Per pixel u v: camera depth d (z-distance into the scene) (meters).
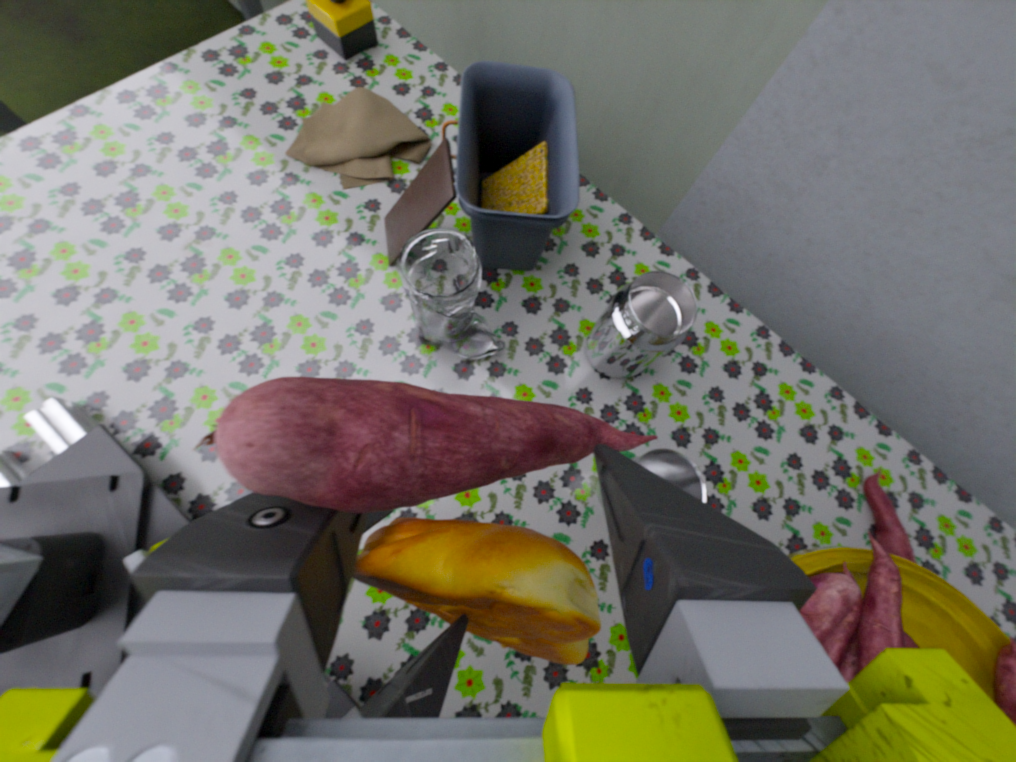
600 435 0.136
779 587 0.072
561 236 0.566
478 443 0.091
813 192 0.500
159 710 0.055
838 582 0.297
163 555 0.067
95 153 0.511
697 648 0.065
